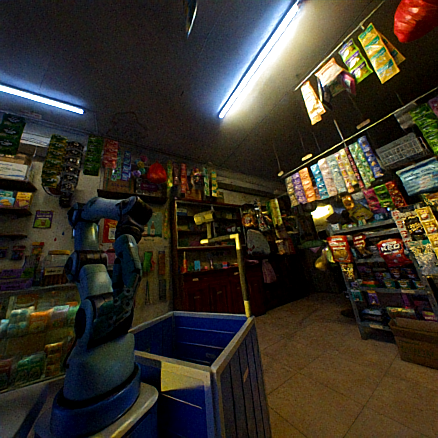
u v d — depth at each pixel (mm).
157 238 2712
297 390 1127
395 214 1511
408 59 1728
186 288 2214
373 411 900
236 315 846
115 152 1425
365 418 868
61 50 1414
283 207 4274
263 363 1475
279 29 1389
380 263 6054
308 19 1372
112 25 1302
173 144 2688
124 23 1299
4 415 235
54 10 1186
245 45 1517
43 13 1192
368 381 1119
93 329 271
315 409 966
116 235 400
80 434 319
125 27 1322
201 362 879
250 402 563
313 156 3403
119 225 421
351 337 1727
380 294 3111
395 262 1471
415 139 1277
